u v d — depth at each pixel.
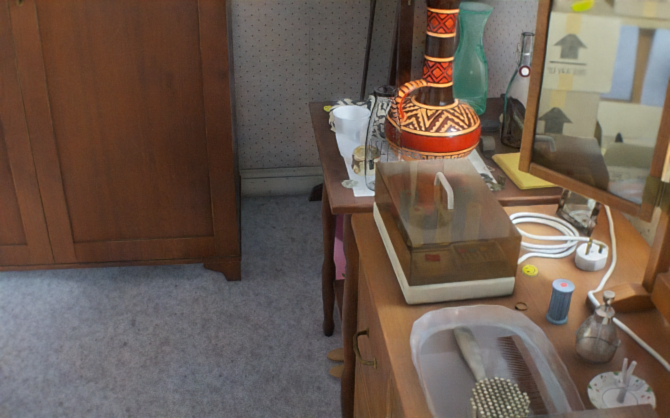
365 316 1.314
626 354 0.997
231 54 2.356
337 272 2.212
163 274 2.425
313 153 2.866
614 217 1.340
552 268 1.189
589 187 1.109
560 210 1.336
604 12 0.992
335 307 2.287
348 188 1.445
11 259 2.256
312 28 2.617
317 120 1.744
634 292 1.071
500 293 1.107
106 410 1.863
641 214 1.056
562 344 1.019
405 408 0.910
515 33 1.938
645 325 1.054
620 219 1.333
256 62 2.656
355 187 1.446
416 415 0.899
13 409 1.842
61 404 1.872
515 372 0.953
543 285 1.147
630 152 1.040
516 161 1.539
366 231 1.286
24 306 2.244
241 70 2.664
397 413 1.027
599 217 1.339
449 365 0.982
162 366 2.026
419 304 1.102
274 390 1.956
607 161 1.074
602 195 1.096
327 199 1.927
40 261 2.272
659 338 1.026
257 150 2.831
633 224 1.354
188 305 2.280
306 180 2.900
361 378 1.415
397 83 2.135
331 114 1.734
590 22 1.014
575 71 1.061
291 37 2.625
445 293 1.090
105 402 1.889
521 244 1.228
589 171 1.104
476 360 0.963
